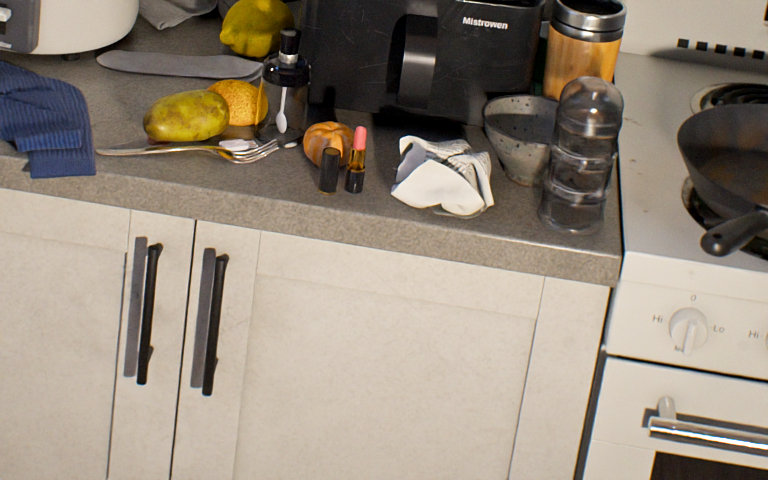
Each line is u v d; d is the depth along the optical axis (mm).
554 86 2127
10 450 2193
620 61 2414
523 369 2071
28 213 2067
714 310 1969
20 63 2214
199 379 2117
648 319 1982
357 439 2129
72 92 2149
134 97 2165
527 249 1962
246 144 2077
